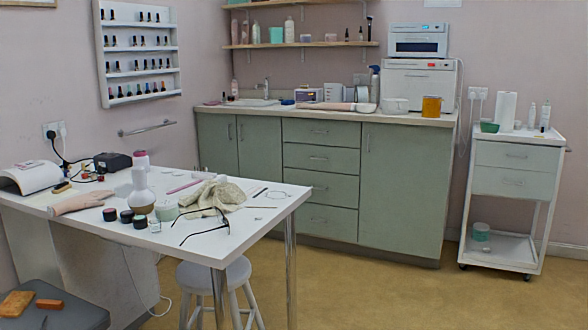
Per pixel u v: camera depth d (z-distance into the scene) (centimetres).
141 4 203.7
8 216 142.3
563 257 230.6
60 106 168.1
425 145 202.7
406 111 209.1
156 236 102.5
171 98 236.6
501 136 191.4
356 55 253.9
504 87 222.3
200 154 266.1
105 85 184.8
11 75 144.7
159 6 216.2
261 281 216.5
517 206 236.9
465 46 225.2
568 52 202.5
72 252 139.3
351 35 251.6
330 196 233.7
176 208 113.0
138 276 172.9
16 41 144.4
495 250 221.3
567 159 217.5
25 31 147.3
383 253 236.7
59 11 160.4
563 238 229.5
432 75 208.5
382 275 220.6
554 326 169.4
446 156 199.6
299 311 190.1
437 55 210.5
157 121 227.9
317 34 260.8
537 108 217.6
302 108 233.3
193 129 259.7
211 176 148.3
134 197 113.5
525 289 200.4
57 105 166.6
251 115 241.1
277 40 260.2
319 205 238.5
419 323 178.7
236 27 273.3
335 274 222.8
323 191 234.8
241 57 289.1
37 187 135.5
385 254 236.3
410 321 180.5
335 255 244.2
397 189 215.4
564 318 174.2
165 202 113.1
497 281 209.6
